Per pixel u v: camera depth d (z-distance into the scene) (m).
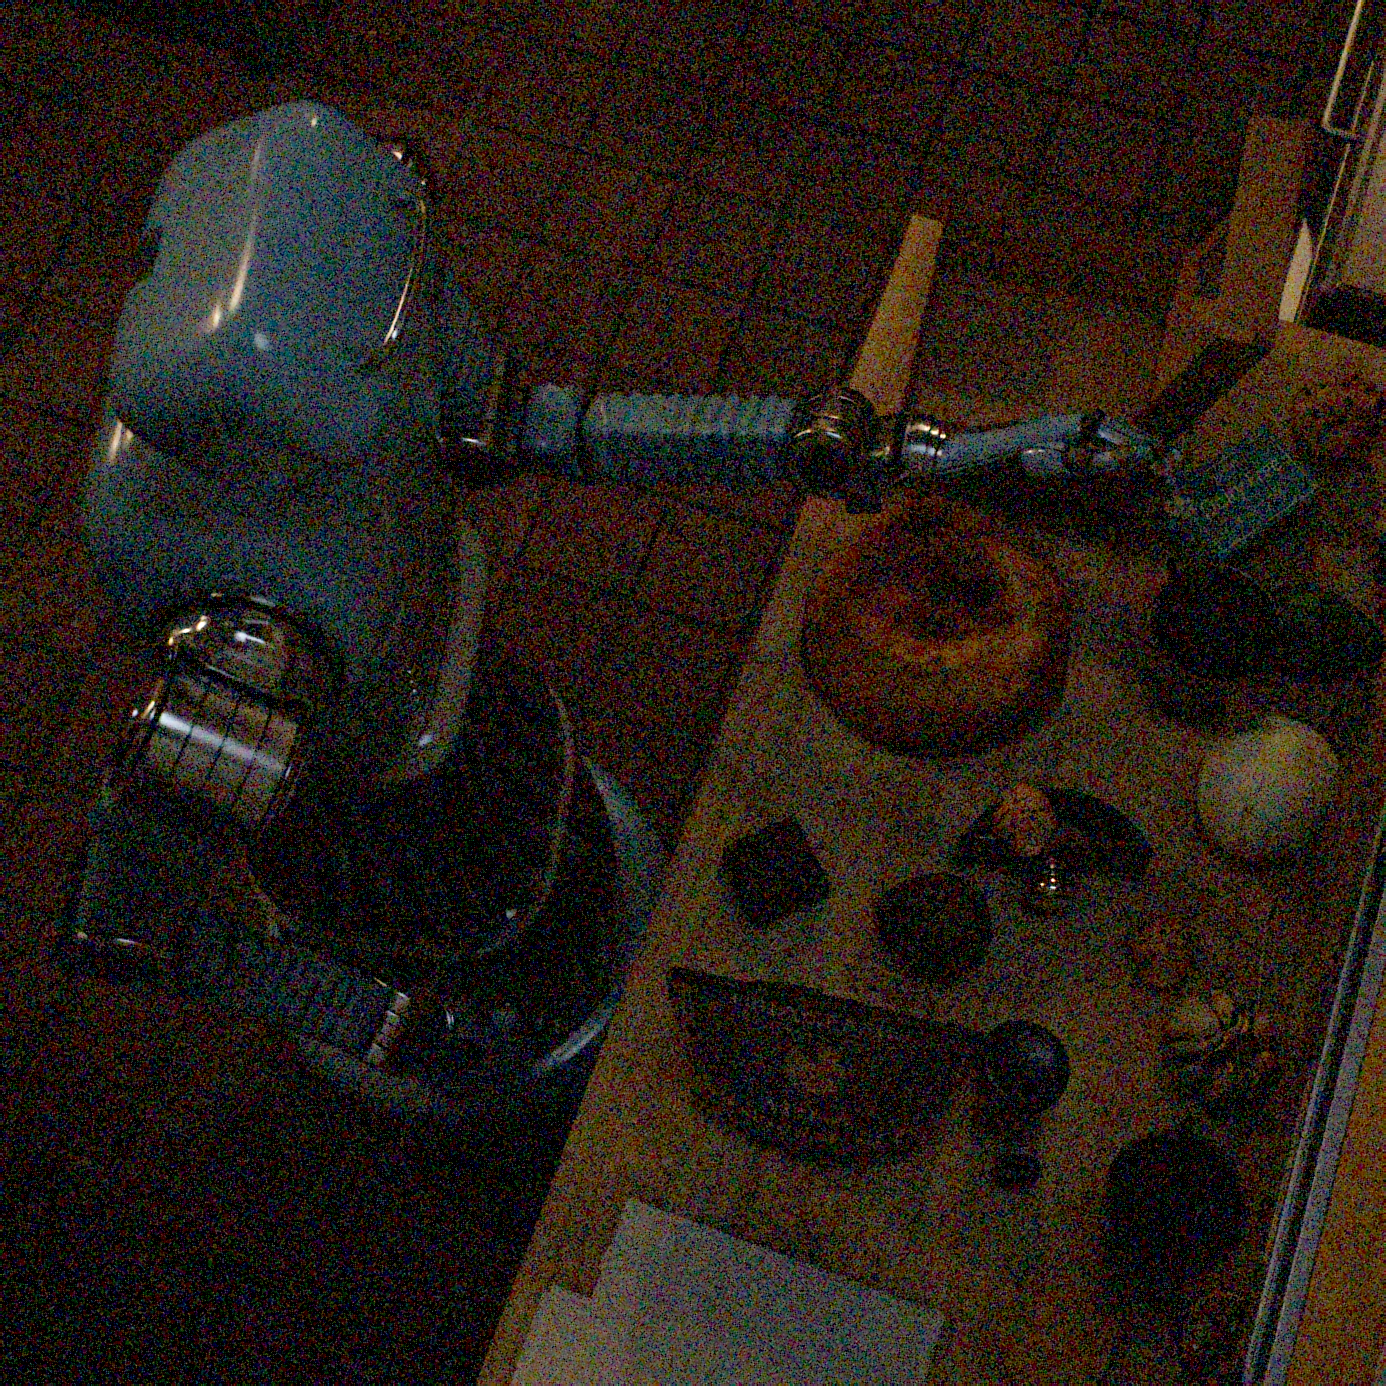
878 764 1.656
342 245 1.055
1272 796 1.538
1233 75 2.984
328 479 1.195
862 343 2.834
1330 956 1.589
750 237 2.901
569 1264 1.518
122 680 2.676
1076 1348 1.471
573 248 2.903
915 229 1.842
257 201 1.044
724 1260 1.501
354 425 1.059
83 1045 2.499
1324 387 1.702
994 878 1.618
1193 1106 1.549
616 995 2.260
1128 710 1.668
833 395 1.597
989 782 1.648
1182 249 1.712
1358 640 1.624
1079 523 1.730
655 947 1.605
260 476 1.090
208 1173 2.438
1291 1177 1.088
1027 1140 1.543
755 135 2.966
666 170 2.946
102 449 1.200
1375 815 1.174
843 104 2.980
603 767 2.615
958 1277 1.508
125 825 1.228
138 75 3.030
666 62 3.016
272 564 1.185
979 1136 1.545
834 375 2.816
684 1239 1.508
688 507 2.747
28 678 2.679
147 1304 2.384
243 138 1.072
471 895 1.776
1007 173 2.932
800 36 3.027
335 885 1.770
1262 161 1.503
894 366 1.790
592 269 2.888
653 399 1.636
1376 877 1.165
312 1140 2.450
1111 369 1.780
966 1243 1.517
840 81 2.998
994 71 2.996
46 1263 2.405
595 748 2.625
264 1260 2.399
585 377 2.825
